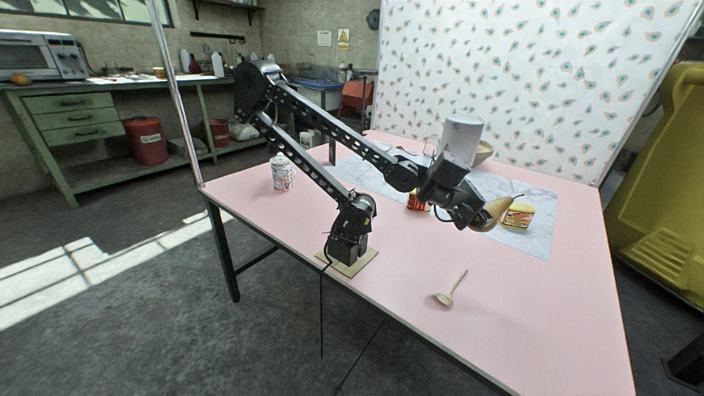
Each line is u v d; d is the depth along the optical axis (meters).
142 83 2.159
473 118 1.135
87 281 1.486
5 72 1.688
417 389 1.118
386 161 0.586
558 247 0.874
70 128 1.905
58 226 1.877
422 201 0.604
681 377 1.206
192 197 2.328
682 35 0.990
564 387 0.498
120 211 2.079
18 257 1.605
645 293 1.680
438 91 1.610
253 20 3.311
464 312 0.629
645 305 1.595
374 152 0.585
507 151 1.506
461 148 1.122
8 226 1.843
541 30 1.232
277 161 1.019
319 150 1.530
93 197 2.227
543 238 0.910
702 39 2.956
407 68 1.671
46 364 1.110
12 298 1.365
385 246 0.821
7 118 2.009
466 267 0.763
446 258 0.791
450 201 0.594
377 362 1.204
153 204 2.194
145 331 1.259
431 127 1.720
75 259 1.621
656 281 1.632
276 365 1.165
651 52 1.061
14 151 2.089
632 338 1.395
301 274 1.633
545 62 1.265
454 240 0.870
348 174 1.264
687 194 1.442
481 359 0.534
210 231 1.937
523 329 0.599
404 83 1.719
